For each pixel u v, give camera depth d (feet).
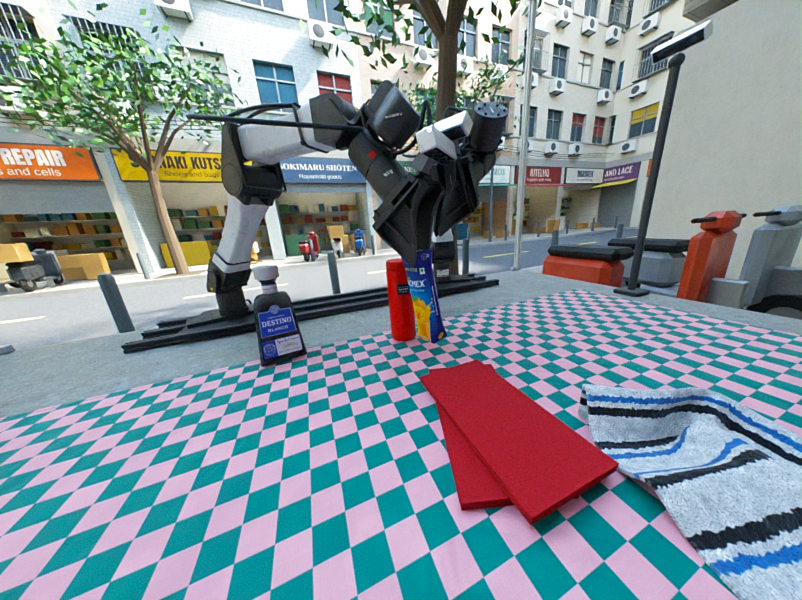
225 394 1.254
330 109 1.187
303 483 0.788
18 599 0.578
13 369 1.674
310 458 0.872
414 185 1.068
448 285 2.776
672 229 10.364
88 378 1.497
